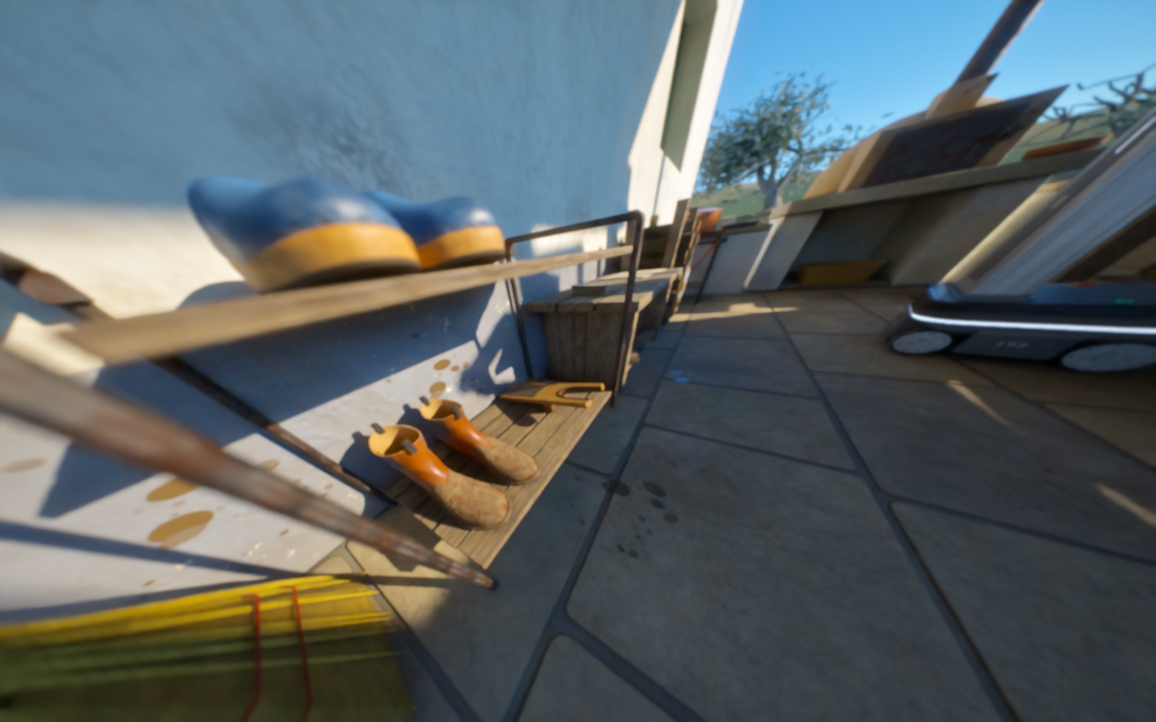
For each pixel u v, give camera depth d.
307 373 0.373
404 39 0.344
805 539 0.411
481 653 0.338
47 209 0.198
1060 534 0.375
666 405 0.794
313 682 0.223
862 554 0.383
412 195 0.415
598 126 0.807
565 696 0.296
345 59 0.304
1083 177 0.633
